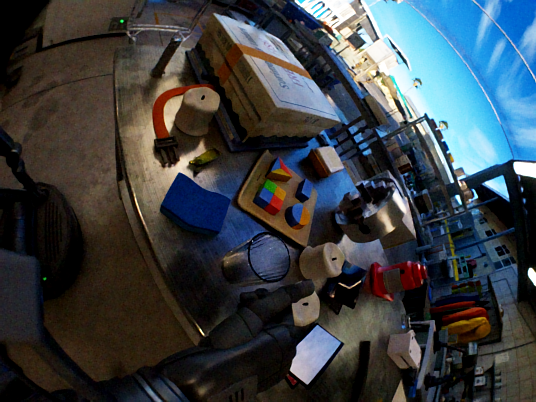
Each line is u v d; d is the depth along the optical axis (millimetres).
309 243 456
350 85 1671
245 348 109
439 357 1745
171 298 715
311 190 451
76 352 393
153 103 261
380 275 614
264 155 408
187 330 715
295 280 393
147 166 242
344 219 507
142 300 772
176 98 301
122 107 212
